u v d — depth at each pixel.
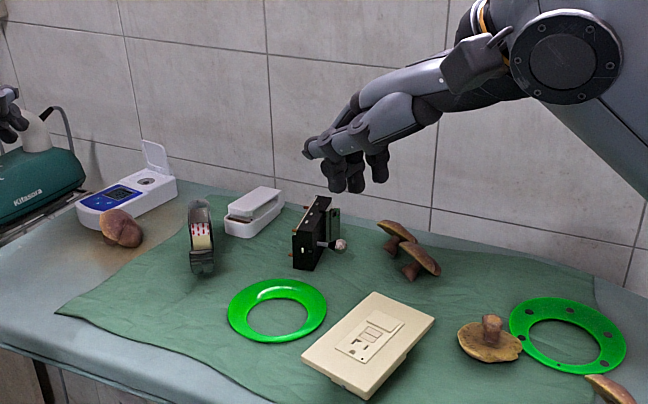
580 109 0.265
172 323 0.622
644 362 0.572
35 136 0.893
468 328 0.592
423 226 0.851
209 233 0.691
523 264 0.709
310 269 0.698
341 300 0.652
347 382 0.495
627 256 0.749
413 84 0.386
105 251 0.746
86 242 0.766
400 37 0.747
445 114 0.766
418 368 0.562
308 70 0.820
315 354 0.523
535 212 0.773
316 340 0.596
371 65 0.780
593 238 0.757
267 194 0.808
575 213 0.752
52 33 0.986
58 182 0.895
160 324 0.621
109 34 0.939
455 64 0.280
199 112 0.931
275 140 0.894
